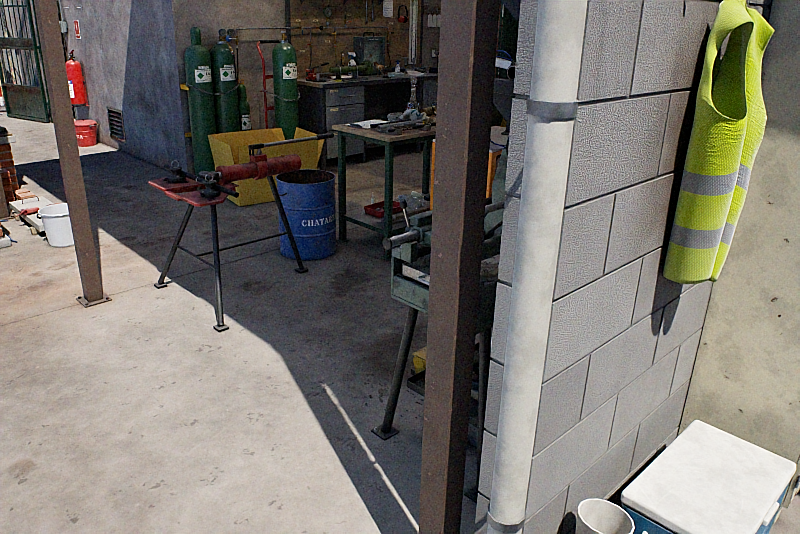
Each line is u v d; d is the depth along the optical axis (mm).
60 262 4071
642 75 1302
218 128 5971
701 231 1540
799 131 1741
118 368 2906
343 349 3124
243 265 4093
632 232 1487
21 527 1995
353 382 2852
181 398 2700
